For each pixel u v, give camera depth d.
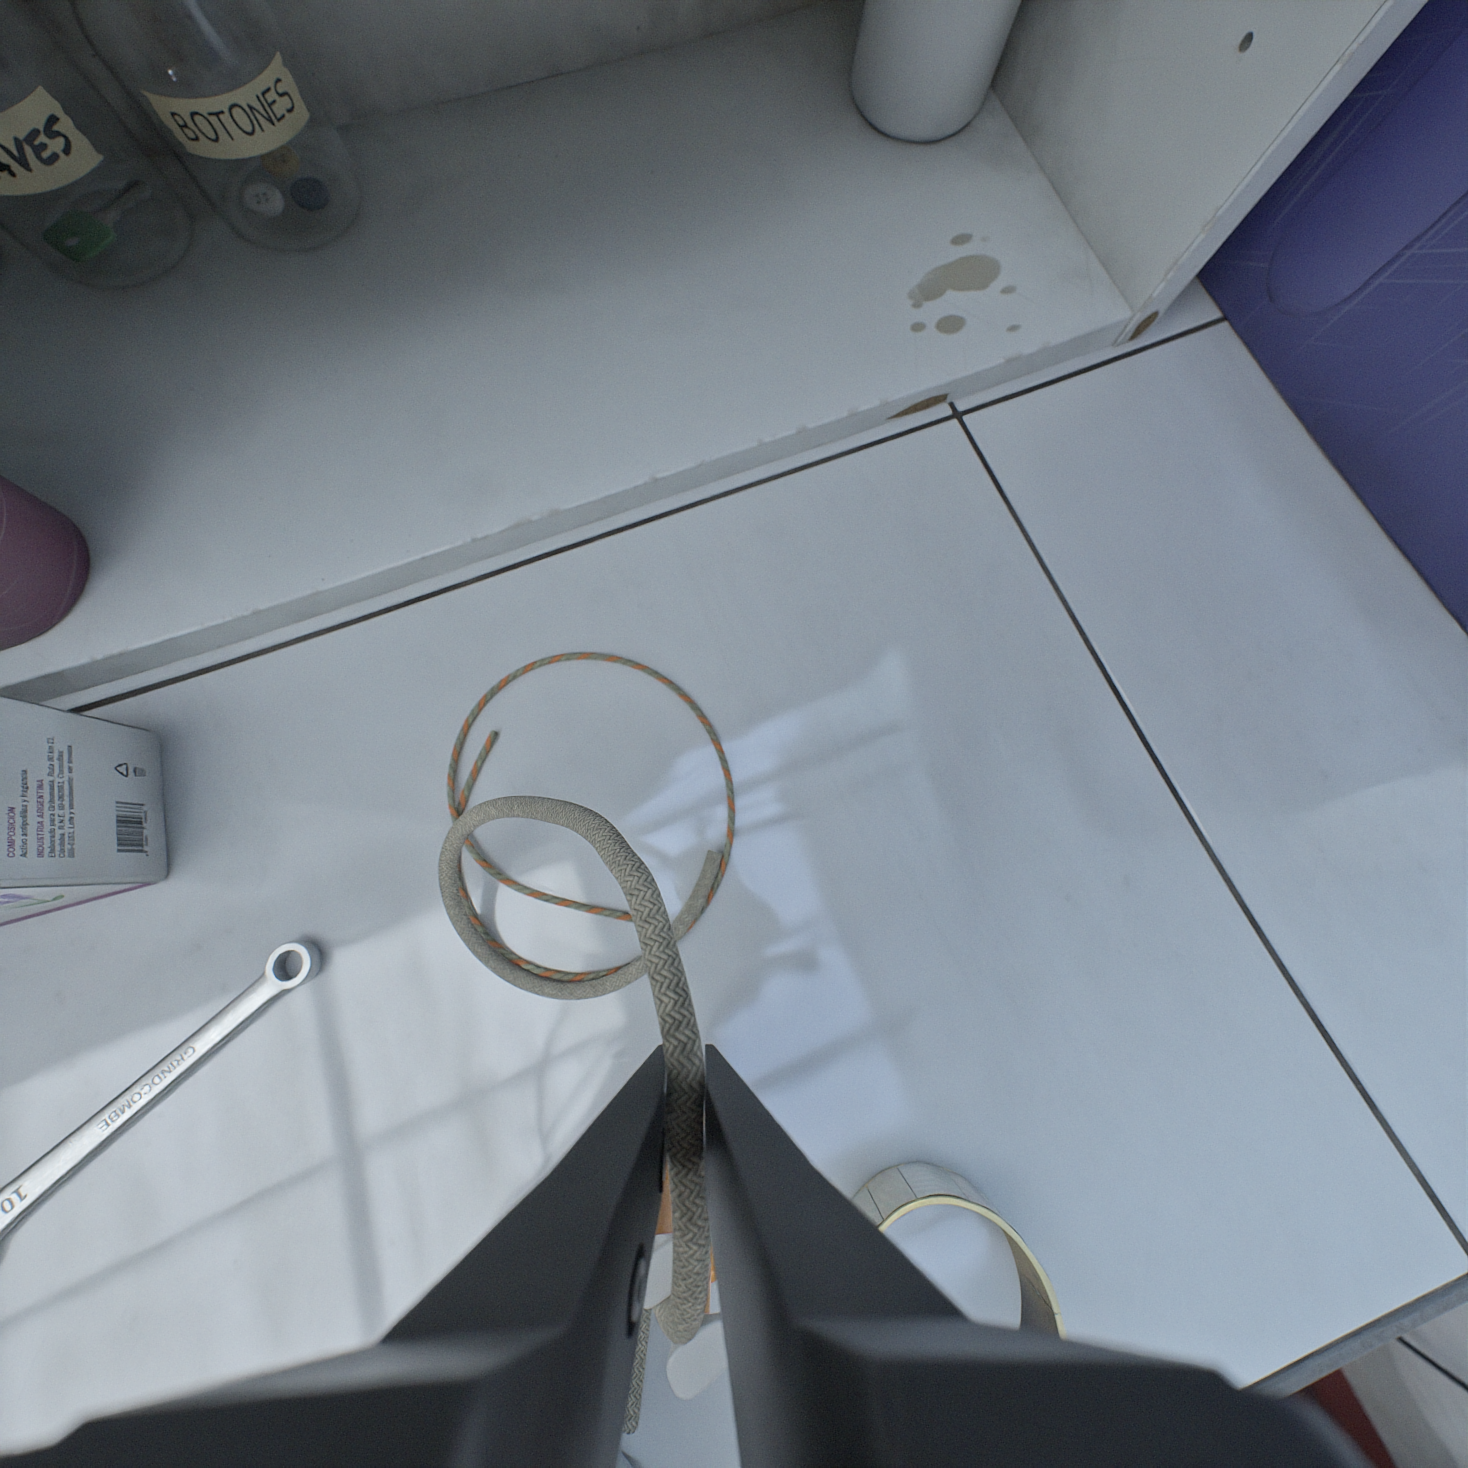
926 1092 0.231
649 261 0.304
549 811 0.158
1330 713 0.274
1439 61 0.237
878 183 0.321
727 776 0.256
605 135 0.323
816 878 0.250
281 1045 0.229
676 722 0.264
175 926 0.238
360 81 0.308
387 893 0.243
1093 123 0.296
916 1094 0.231
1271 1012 0.242
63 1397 0.205
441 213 0.307
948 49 0.292
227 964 0.235
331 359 0.284
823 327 0.297
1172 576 0.289
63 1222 0.215
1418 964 0.249
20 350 0.278
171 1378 0.206
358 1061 0.228
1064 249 0.313
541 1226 0.065
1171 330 0.325
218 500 0.264
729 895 0.247
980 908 0.249
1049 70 0.308
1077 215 0.316
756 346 0.293
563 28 0.318
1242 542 0.295
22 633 0.241
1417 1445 0.835
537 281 0.299
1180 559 0.292
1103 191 0.300
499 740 0.260
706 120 0.328
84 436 0.269
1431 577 0.287
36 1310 0.210
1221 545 0.294
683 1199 0.099
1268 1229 0.225
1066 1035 0.238
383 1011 0.233
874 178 0.321
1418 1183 0.230
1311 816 0.263
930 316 0.301
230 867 0.244
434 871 0.246
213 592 0.253
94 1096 0.224
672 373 0.288
